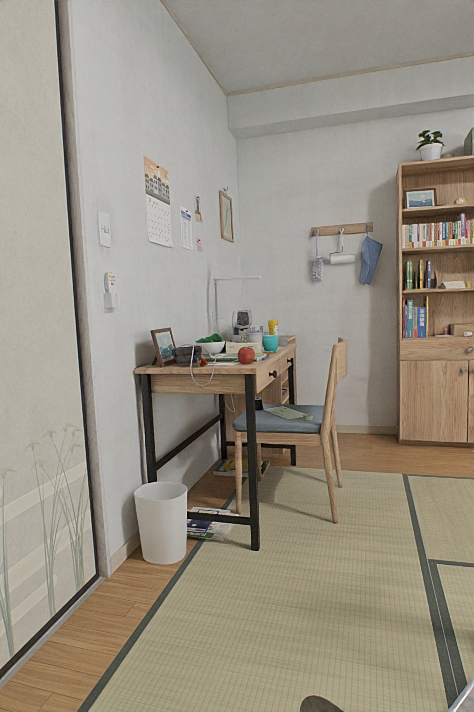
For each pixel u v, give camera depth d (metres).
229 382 1.718
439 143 2.728
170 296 2.137
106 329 1.608
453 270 2.933
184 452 2.287
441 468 2.492
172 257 2.162
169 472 2.111
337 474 2.287
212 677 1.136
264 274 3.301
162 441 2.042
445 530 1.819
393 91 2.741
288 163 3.162
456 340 2.711
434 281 2.894
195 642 1.261
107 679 1.139
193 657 1.206
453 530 1.816
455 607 1.357
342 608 1.379
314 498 2.180
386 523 1.902
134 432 1.796
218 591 1.490
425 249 2.732
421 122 2.894
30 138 1.276
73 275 1.466
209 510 2.048
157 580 1.564
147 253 1.914
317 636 1.266
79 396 1.495
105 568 1.587
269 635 1.278
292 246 3.221
